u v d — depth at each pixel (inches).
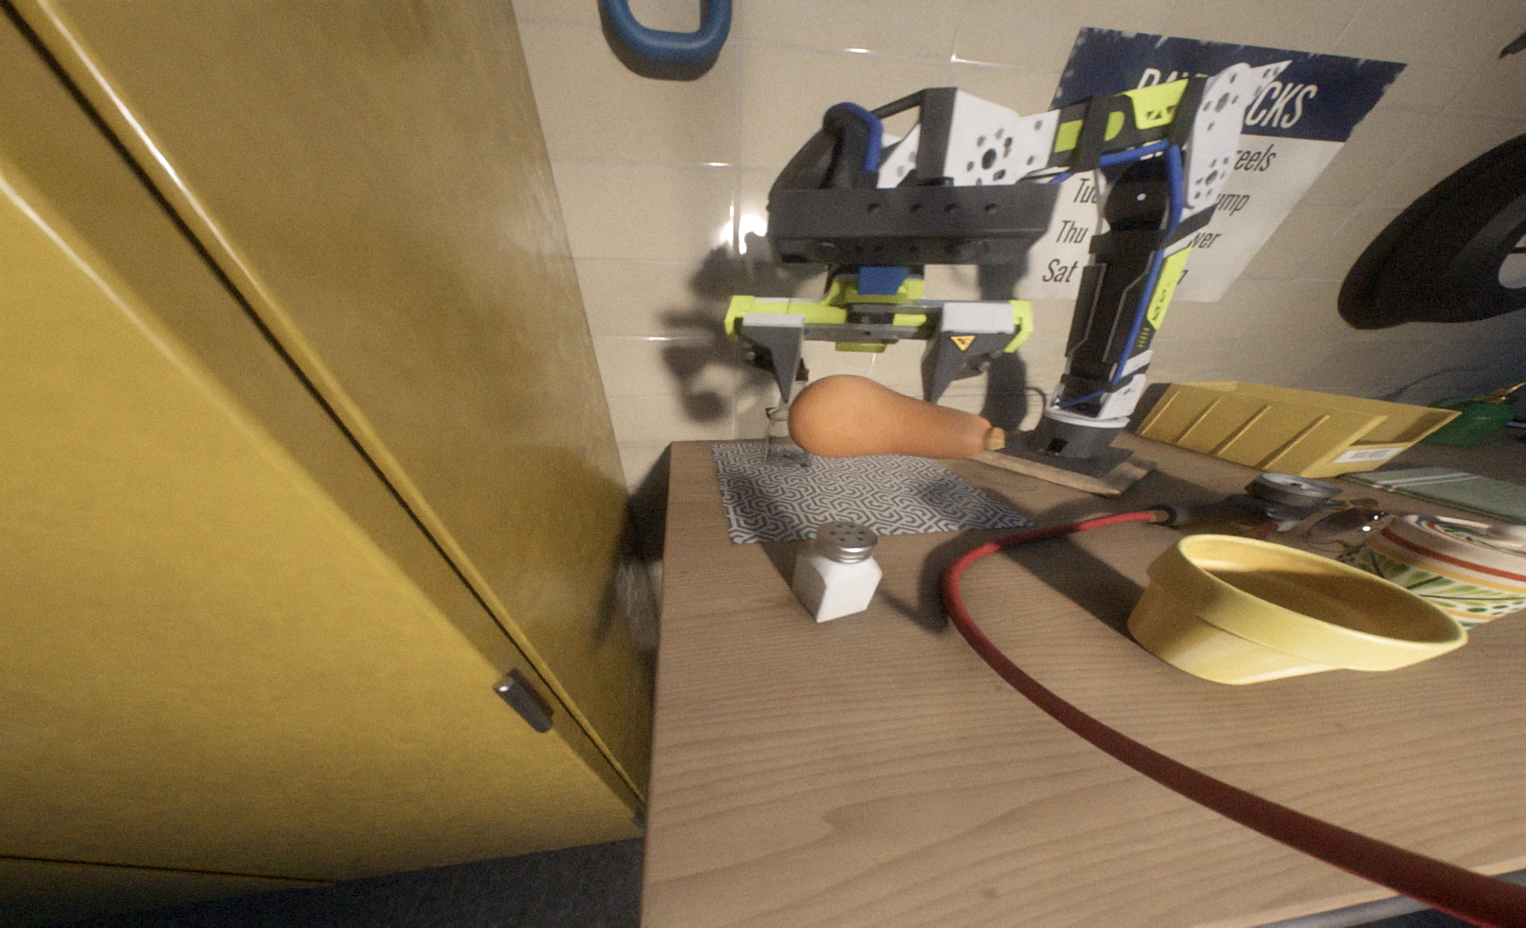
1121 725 8.55
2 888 16.55
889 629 10.99
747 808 7.05
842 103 7.65
